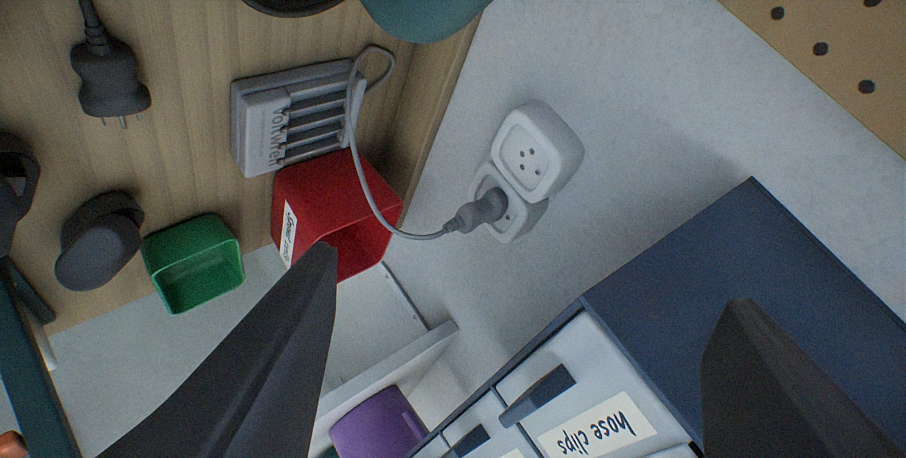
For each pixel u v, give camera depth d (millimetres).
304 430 62
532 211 429
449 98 484
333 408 554
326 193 493
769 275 257
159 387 1169
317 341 62
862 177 257
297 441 60
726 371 66
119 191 401
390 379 622
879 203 256
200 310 1283
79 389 1126
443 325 641
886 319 263
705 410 69
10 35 272
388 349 872
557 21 364
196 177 440
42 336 435
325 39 405
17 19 268
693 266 247
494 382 308
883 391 237
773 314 244
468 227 430
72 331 1182
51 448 320
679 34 301
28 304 430
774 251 268
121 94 313
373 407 624
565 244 442
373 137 556
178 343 1229
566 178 402
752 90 282
